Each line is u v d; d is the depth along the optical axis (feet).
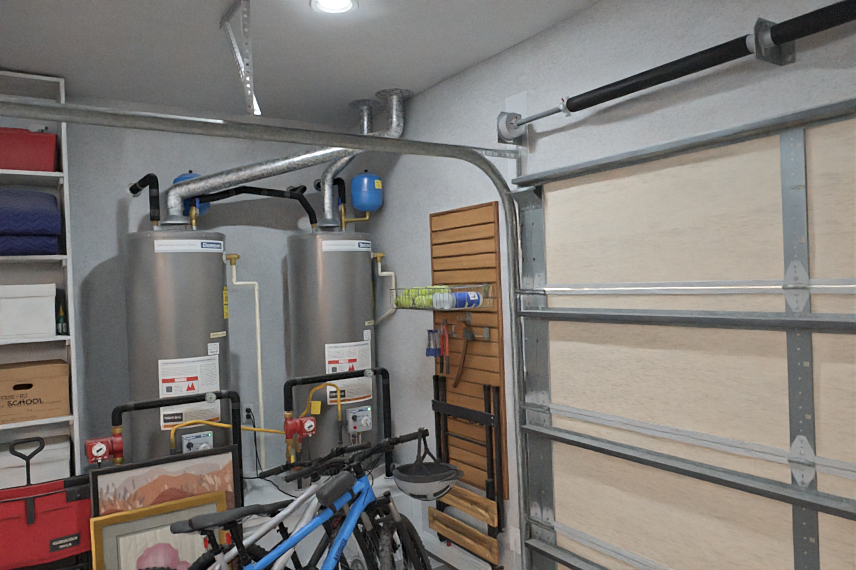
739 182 6.766
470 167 10.985
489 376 10.649
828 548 6.147
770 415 6.576
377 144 8.450
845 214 5.918
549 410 9.256
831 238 6.026
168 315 10.629
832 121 5.945
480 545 10.569
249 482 12.587
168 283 10.630
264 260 13.553
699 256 7.191
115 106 12.001
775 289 6.455
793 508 6.377
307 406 11.984
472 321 10.991
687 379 7.376
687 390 7.381
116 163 11.996
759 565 6.731
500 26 9.177
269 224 13.626
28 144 10.388
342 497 8.409
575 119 8.916
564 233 8.936
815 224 6.141
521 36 9.590
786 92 6.493
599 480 8.556
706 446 7.167
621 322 8.099
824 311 6.101
